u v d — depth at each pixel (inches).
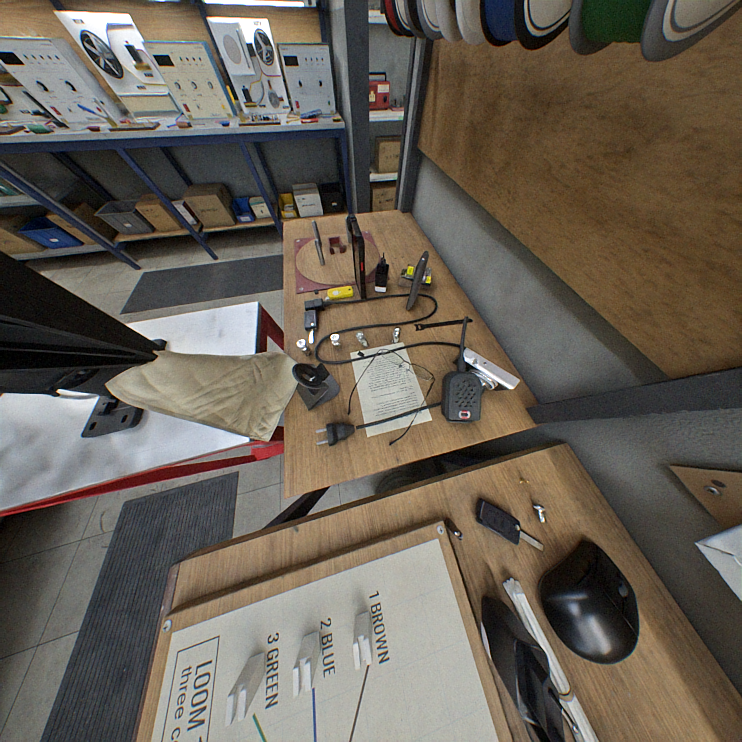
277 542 9.11
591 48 4.90
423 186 21.10
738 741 6.81
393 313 16.33
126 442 10.92
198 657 7.12
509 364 13.97
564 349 10.57
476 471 10.61
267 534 9.26
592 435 10.14
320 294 17.40
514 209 10.90
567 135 8.03
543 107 8.63
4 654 27.37
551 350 11.27
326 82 48.04
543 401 12.47
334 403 12.42
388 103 54.66
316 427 11.68
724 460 6.50
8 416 11.61
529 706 5.83
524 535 9.15
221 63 47.65
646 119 6.13
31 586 30.47
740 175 4.97
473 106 12.09
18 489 9.84
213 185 63.28
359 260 12.91
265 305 60.34
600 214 7.57
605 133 7.01
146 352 5.51
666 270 6.35
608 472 9.80
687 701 7.16
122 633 28.08
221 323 15.23
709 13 3.63
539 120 8.87
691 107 5.40
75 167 56.82
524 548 9.09
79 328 4.36
